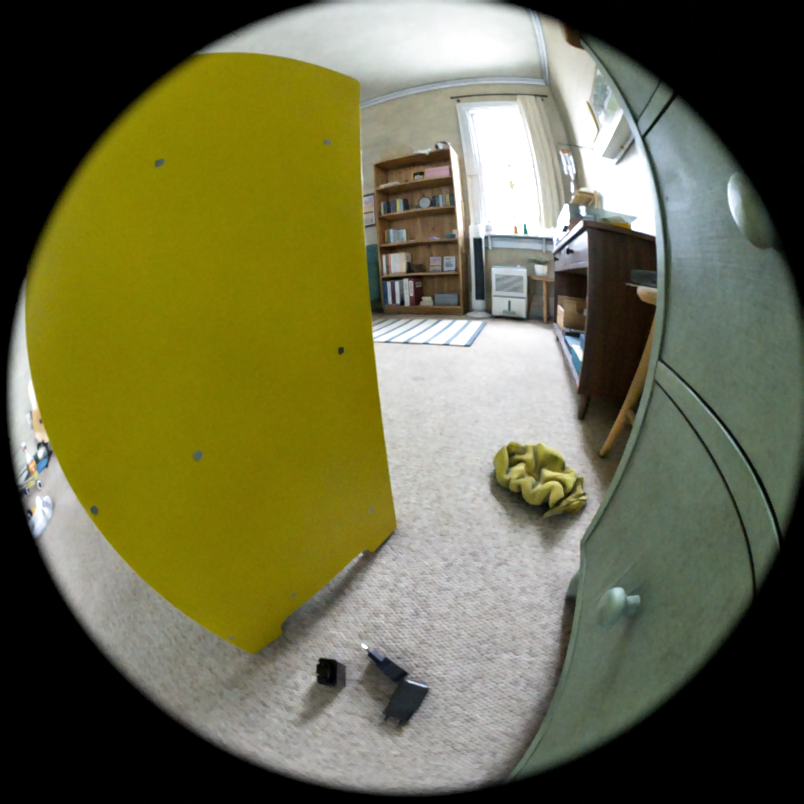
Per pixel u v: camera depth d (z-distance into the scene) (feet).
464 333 6.183
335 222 0.810
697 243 0.241
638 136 0.252
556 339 5.528
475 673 0.685
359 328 1.040
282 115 0.445
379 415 1.252
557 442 2.266
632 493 0.597
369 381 1.152
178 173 0.305
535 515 1.567
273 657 0.710
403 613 1.052
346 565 1.234
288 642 0.822
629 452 0.689
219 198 0.451
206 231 0.464
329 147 0.656
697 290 0.295
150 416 0.447
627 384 2.100
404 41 2.313
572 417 2.623
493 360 4.420
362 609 1.073
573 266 2.654
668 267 0.414
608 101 1.187
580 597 0.667
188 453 0.553
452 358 4.605
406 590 1.186
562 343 3.899
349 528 1.209
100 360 0.296
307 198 0.684
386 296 9.405
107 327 0.299
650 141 0.215
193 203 0.394
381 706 0.536
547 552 1.280
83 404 0.256
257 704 0.386
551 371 3.863
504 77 3.991
